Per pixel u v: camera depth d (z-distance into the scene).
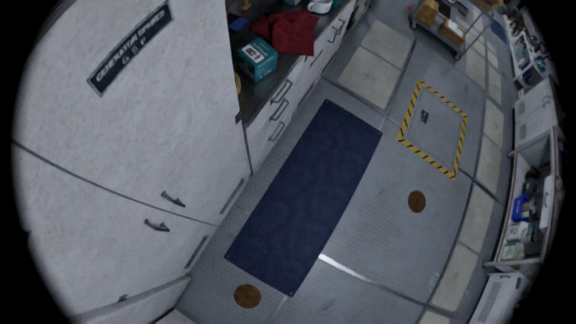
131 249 0.560
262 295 1.515
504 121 2.248
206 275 1.521
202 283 1.498
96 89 0.254
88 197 0.326
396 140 1.976
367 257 1.659
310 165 1.838
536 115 1.719
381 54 2.269
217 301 1.467
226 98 0.680
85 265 0.363
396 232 1.733
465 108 2.199
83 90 0.232
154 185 0.548
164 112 0.446
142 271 0.694
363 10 2.301
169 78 0.403
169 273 1.018
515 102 2.245
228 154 0.973
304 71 1.323
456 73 2.352
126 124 0.355
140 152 0.433
